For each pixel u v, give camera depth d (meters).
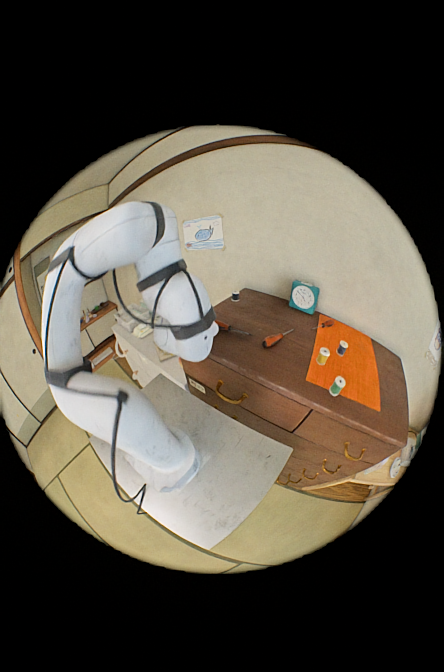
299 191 0.317
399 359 0.347
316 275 0.520
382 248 0.230
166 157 0.369
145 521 0.574
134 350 0.958
